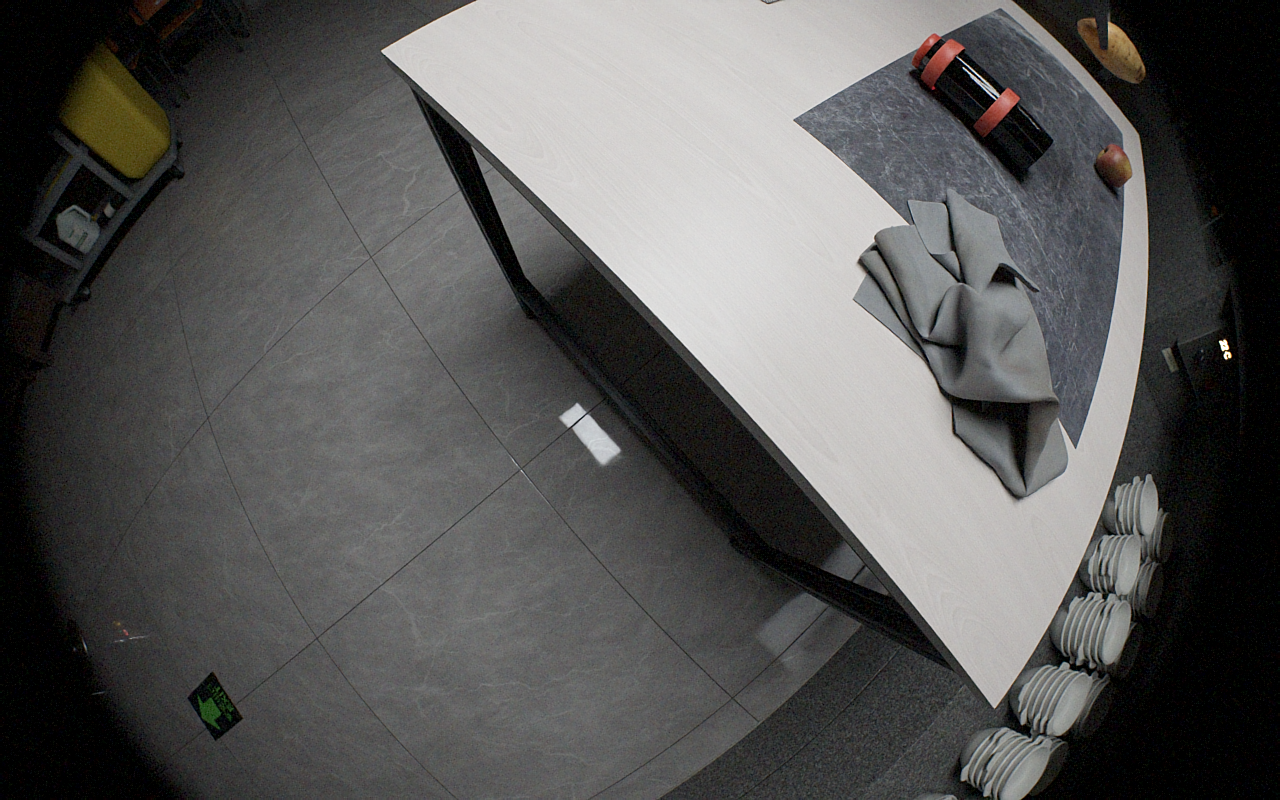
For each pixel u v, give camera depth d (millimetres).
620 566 912
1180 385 521
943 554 214
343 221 1131
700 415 1007
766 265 260
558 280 1088
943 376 238
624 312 1069
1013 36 422
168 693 675
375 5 1503
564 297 1076
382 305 1060
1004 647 193
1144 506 469
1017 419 234
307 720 744
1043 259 278
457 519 927
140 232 1142
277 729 719
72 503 802
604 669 846
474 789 733
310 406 981
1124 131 406
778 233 267
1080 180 321
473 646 848
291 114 1280
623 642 865
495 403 1001
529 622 870
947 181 291
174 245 1117
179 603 788
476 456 967
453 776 741
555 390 1013
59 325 1011
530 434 985
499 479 955
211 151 1249
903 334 249
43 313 844
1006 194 295
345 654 816
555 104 293
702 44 321
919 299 238
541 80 301
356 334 1037
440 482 947
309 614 836
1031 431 203
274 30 1516
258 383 991
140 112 827
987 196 291
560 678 836
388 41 1392
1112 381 250
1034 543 213
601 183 273
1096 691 334
